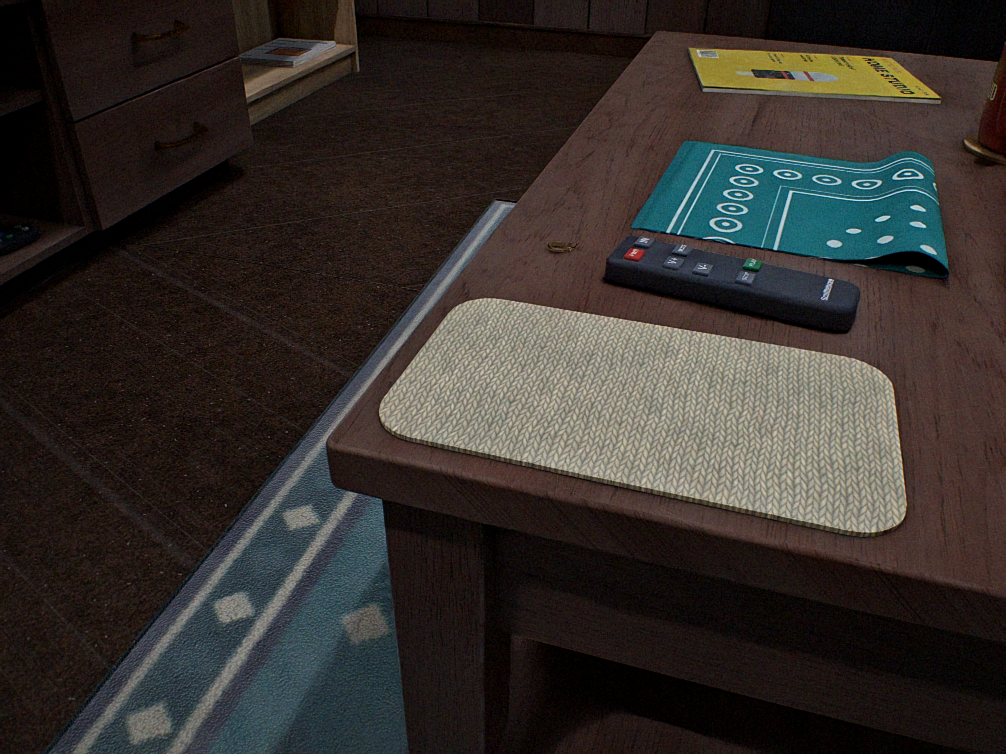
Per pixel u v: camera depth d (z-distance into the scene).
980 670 0.415
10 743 0.752
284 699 0.792
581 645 0.500
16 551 0.953
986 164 0.773
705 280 0.531
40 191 1.514
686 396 0.448
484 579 0.468
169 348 1.322
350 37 2.698
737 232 0.630
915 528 0.370
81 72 1.422
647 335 0.501
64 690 0.801
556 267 0.581
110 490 1.042
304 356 1.306
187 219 1.744
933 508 0.381
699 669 0.479
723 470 0.398
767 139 0.821
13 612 0.879
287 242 1.652
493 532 0.468
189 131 1.727
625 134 0.828
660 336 0.500
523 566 0.478
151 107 1.605
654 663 0.489
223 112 1.825
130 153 1.575
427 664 0.527
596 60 2.925
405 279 1.524
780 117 0.884
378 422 0.432
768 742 0.617
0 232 1.457
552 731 0.625
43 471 1.071
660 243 0.573
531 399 0.445
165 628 0.859
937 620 0.355
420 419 0.429
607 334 0.501
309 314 1.415
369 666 0.825
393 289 1.492
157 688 0.799
